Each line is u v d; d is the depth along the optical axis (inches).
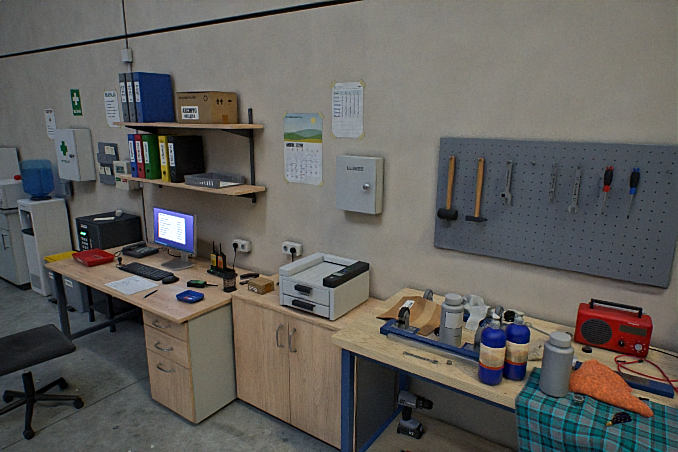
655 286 71.77
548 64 74.22
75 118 165.38
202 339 102.54
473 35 80.05
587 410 56.46
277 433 103.69
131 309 155.50
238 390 111.98
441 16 82.59
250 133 115.32
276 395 103.95
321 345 92.56
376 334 76.20
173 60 127.72
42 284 177.84
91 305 157.14
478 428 95.07
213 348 105.73
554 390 58.86
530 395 59.72
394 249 98.20
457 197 86.94
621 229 72.29
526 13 74.59
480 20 78.89
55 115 173.61
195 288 112.56
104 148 157.72
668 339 72.18
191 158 123.62
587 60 71.00
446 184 87.69
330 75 98.78
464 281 90.30
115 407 112.38
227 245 130.19
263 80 110.07
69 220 184.36
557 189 76.52
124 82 125.29
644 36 66.36
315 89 101.80
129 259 134.69
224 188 113.05
